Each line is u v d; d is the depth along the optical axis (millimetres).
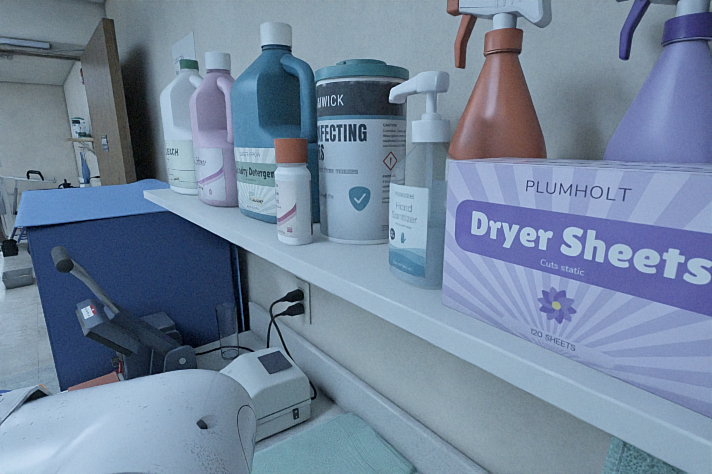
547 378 212
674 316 179
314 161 558
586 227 204
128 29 2074
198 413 218
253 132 567
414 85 322
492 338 246
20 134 5820
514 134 341
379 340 794
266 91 551
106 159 2232
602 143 426
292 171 446
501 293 251
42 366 2671
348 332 878
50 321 957
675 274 176
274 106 563
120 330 778
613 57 406
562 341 223
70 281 968
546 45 455
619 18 397
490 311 260
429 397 705
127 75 2274
